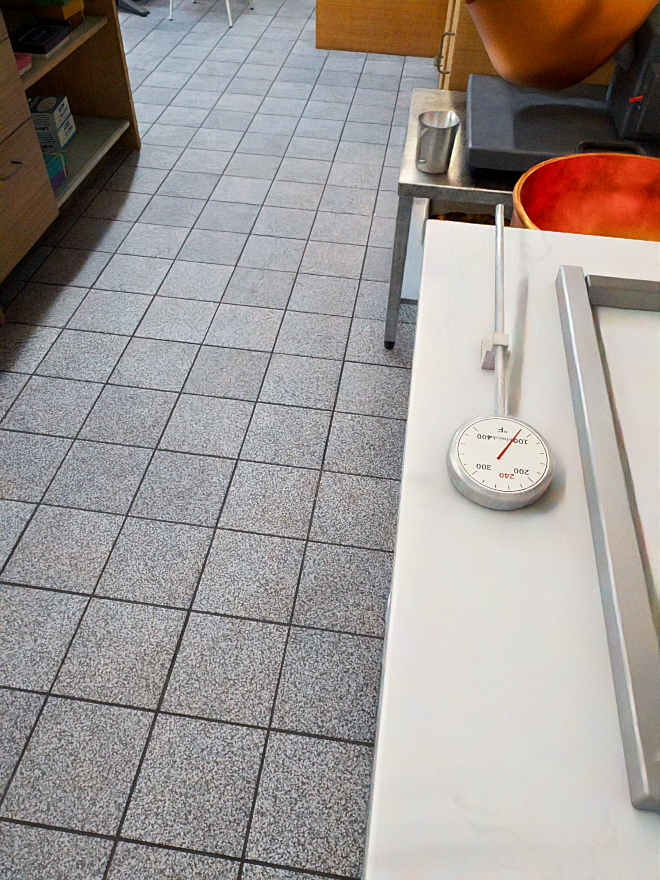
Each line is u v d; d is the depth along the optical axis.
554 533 0.405
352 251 2.284
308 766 1.160
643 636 0.340
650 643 0.337
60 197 2.238
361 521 1.517
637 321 0.552
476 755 0.316
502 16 1.430
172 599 1.370
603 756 0.318
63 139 2.478
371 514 1.531
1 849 1.063
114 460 1.619
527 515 0.413
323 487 1.581
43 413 1.719
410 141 1.717
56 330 1.949
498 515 0.413
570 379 0.494
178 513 1.517
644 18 1.398
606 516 0.391
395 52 3.621
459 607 0.369
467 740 0.321
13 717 1.202
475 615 0.366
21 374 1.817
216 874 1.048
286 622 1.343
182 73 3.358
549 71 1.470
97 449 1.641
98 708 1.217
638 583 0.361
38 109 2.401
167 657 1.286
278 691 1.248
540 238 0.637
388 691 0.336
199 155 2.744
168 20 3.925
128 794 1.122
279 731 1.200
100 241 2.280
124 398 1.765
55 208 2.167
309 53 3.611
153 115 3.001
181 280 2.138
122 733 1.188
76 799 1.114
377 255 2.271
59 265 2.175
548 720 0.329
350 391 1.809
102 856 1.060
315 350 1.921
